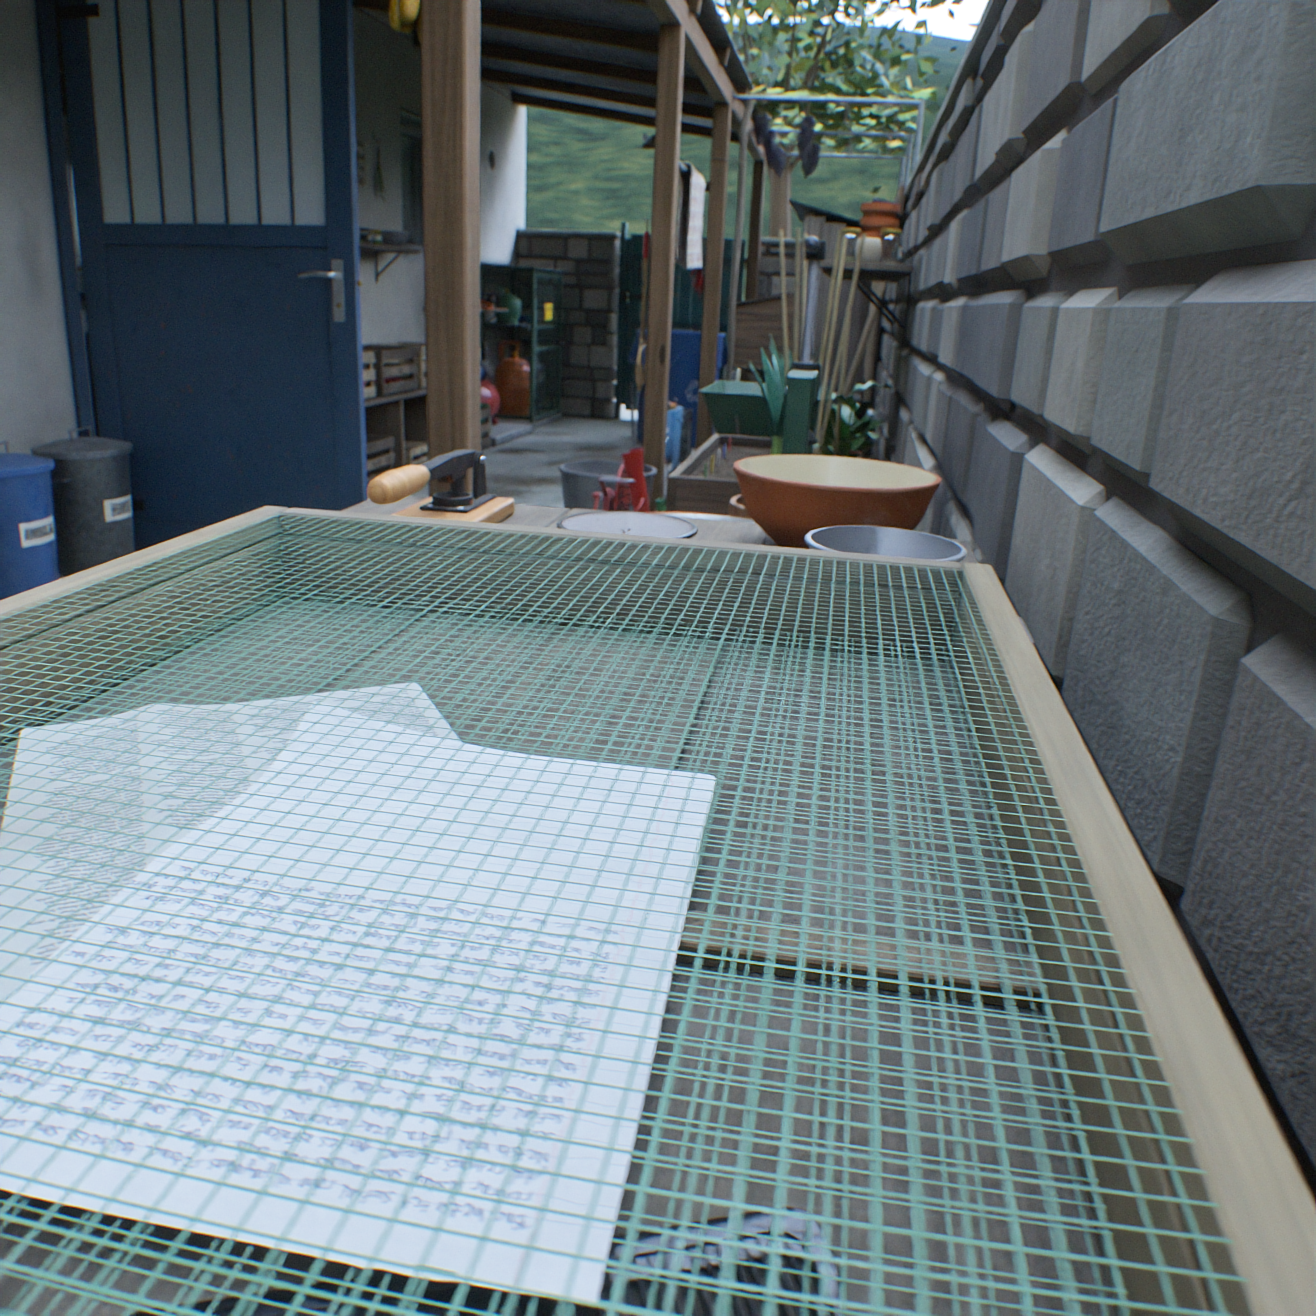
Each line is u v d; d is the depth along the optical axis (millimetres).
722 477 3651
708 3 4345
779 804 516
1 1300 241
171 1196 260
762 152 7628
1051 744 425
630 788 497
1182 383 543
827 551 740
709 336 6003
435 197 2017
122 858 413
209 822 441
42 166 3444
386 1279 242
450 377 2127
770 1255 254
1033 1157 303
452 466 1052
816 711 603
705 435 6190
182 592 676
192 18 3282
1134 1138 256
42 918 371
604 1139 288
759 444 4432
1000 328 1225
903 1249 271
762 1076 333
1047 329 976
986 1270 251
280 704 574
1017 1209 285
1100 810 369
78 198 3523
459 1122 217
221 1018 243
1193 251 600
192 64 3329
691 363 7111
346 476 3681
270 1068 304
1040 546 909
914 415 2594
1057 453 948
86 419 3791
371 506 1163
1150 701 569
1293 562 391
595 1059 238
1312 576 374
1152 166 627
